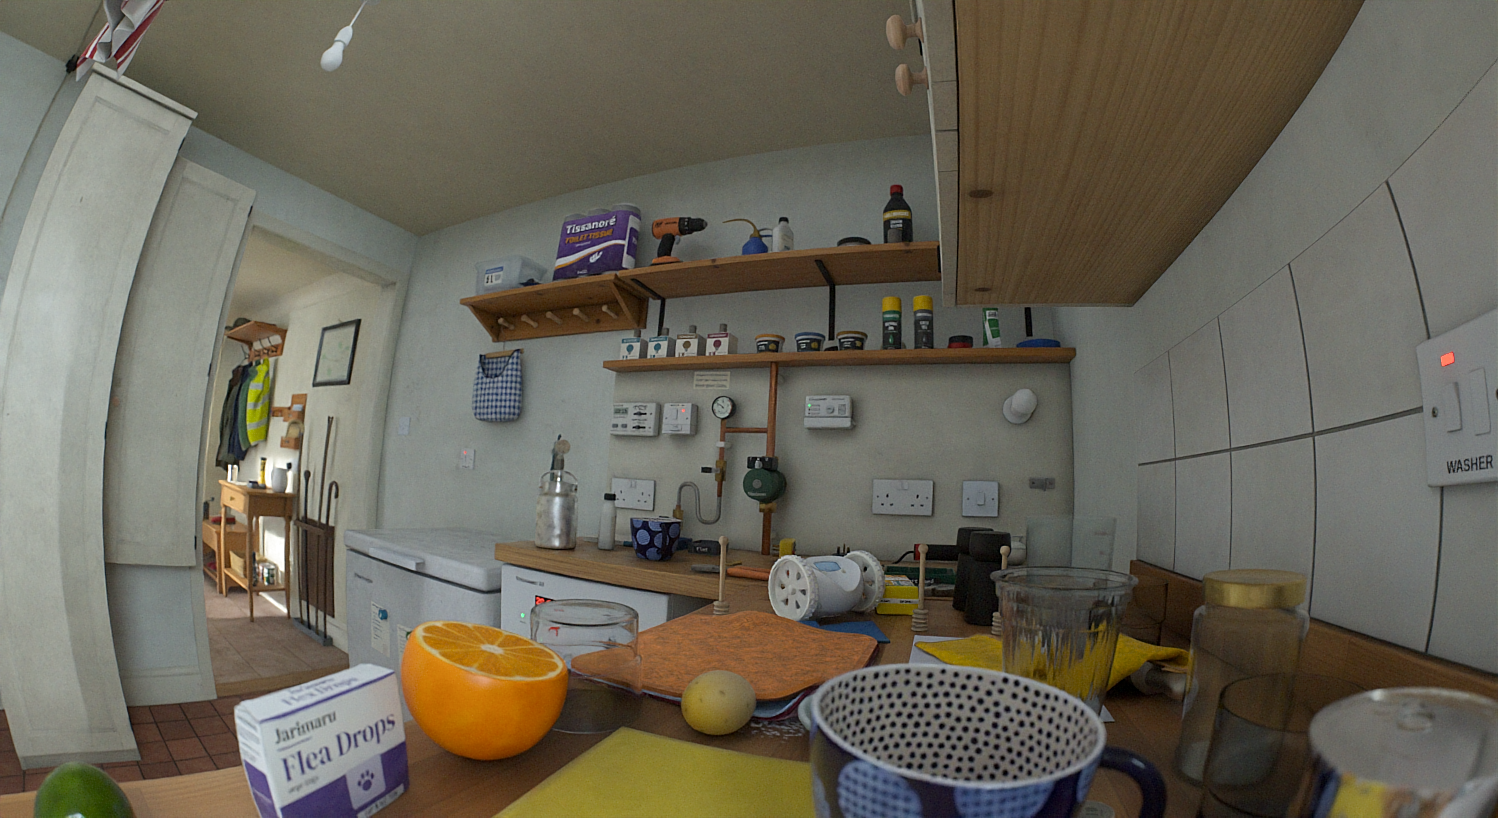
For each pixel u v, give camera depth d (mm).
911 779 131
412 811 174
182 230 1071
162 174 799
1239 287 415
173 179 978
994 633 575
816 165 1680
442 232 2271
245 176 1380
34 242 366
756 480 1238
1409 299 174
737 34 1197
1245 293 404
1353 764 58
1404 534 178
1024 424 1200
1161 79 288
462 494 1943
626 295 1689
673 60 1294
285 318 2835
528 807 198
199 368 1206
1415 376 175
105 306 685
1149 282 644
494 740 220
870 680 227
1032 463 1180
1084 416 1060
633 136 1655
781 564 663
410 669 220
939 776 215
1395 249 181
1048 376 1198
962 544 720
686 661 442
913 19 945
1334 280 256
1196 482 513
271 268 2270
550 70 1299
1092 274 647
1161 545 603
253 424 2571
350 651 1252
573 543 1133
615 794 225
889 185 1590
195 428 1192
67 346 555
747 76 1363
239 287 2494
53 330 495
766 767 268
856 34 1177
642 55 1269
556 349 1890
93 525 631
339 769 148
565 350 1875
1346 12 148
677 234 1652
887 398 1312
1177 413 572
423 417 2093
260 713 121
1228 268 433
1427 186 135
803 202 1671
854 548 1278
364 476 2096
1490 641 78
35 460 432
